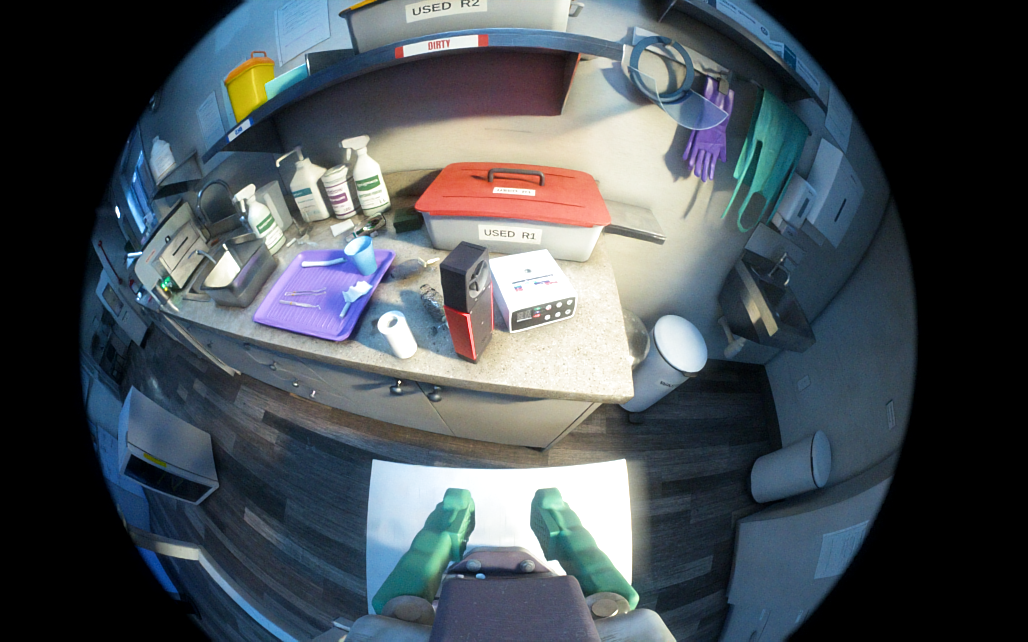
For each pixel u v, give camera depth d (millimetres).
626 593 51
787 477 603
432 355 417
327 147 587
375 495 426
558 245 514
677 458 1083
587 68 369
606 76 375
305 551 759
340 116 499
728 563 636
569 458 1133
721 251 712
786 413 936
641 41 240
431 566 75
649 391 1020
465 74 424
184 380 1205
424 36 189
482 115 527
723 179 496
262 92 255
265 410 1192
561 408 569
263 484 924
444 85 451
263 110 231
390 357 413
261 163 574
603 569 68
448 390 563
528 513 419
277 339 431
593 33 276
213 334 648
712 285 856
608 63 342
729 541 725
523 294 418
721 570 624
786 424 911
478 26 187
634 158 554
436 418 818
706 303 948
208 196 621
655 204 656
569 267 538
